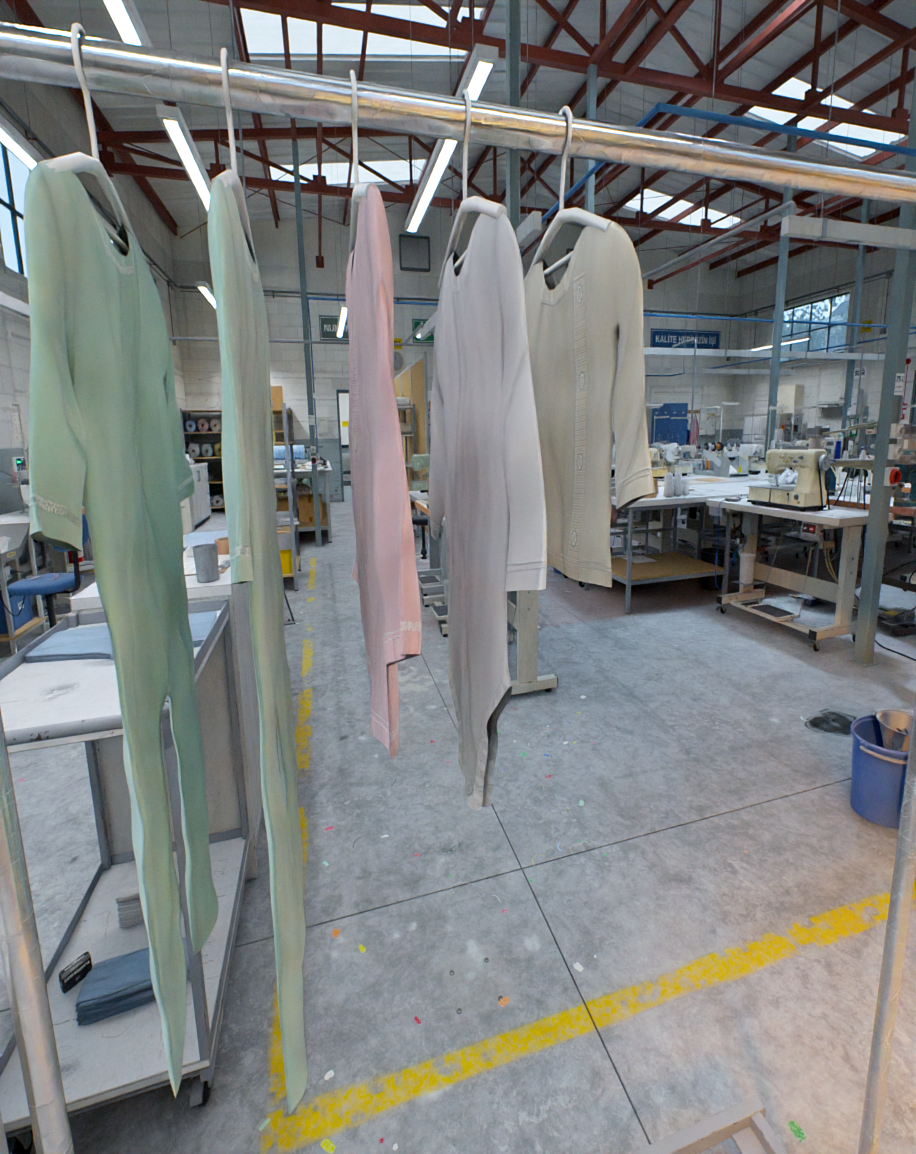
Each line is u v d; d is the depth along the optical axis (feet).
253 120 25.388
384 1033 4.642
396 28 16.513
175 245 36.874
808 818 7.073
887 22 21.686
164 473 1.564
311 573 20.387
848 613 12.427
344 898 6.008
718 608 14.855
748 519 14.300
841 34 22.962
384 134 27.854
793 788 7.665
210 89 1.269
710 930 5.526
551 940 5.457
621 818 7.150
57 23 18.908
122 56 1.203
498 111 1.462
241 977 5.153
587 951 5.333
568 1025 4.672
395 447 1.002
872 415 39.219
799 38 23.925
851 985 4.952
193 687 1.741
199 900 1.750
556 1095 4.181
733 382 51.989
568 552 1.641
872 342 38.908
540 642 13.196
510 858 6.520
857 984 4.960
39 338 0.910
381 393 1.025
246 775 6.097
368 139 29.838
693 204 39.127
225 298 0.982
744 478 19.715
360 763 8.480
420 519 19.613
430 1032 4.642
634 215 41.928
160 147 27.227
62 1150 1.547
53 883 6.302
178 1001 1.466
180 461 1.765
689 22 23.717
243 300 1.115
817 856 6.445
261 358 1.437
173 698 1.537
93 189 23.942
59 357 0.961
